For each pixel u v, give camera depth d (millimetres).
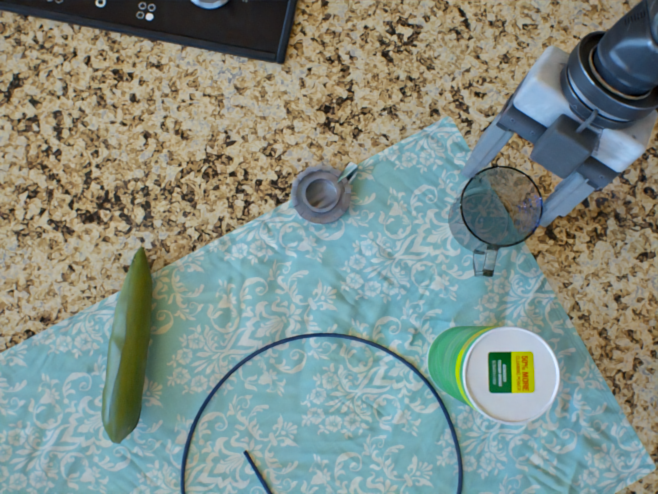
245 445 647
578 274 664
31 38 687
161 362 654
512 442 647
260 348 653
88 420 649
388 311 659
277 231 667
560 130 489
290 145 676
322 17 689
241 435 648
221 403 650
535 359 480
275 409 650
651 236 668
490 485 643
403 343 656
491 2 691
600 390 652
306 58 685
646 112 474
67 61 685
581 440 647
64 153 675
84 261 665
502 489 643
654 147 676
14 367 654
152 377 653
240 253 665
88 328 657
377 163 674
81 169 674
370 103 681
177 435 647
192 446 647
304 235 666
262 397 651
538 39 687
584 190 554
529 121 520
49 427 649
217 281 662
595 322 659
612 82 469
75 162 675
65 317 660
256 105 680
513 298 661
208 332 657
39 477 644
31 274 664
